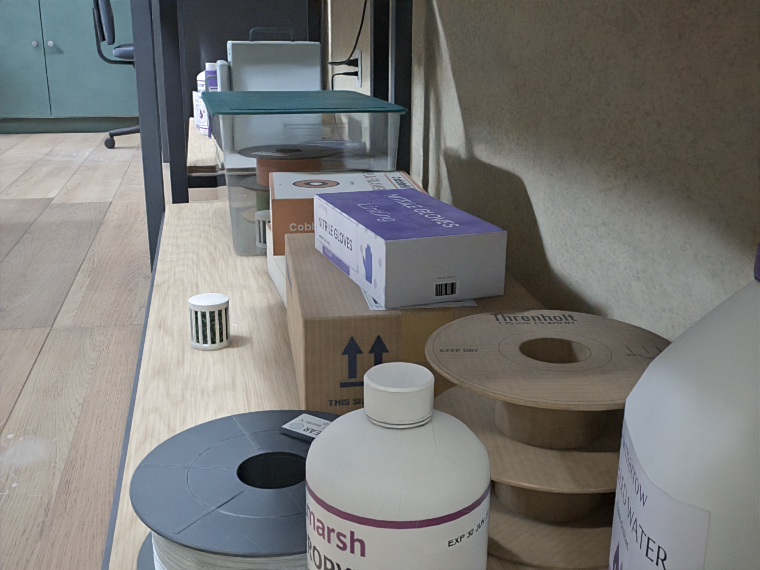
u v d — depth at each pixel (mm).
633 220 1005
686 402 432
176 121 1946
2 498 997
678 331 921
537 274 1307
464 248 787
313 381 770
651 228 965
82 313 1645
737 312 440
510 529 638
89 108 4385
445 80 1735
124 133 3881
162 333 1053
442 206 907
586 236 1131
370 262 802
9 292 1771
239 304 1166
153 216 1837
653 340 668
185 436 645
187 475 588
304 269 903
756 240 782
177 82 1921
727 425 411
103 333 1538
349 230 855
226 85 2163
